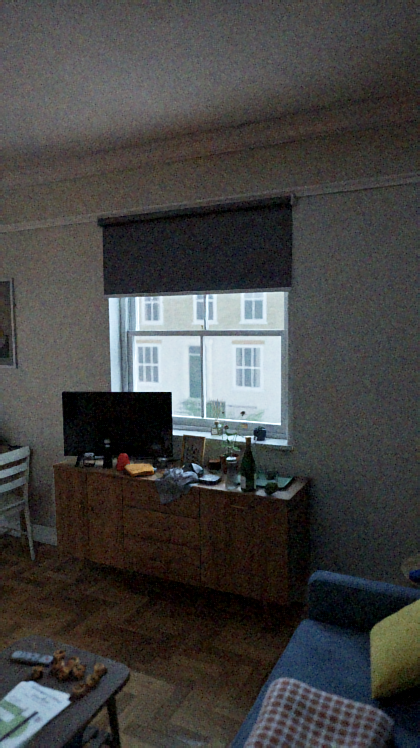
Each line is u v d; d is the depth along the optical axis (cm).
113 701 193.7
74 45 212.9
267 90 256.3
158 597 329.5
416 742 160.5
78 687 184.5
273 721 159.9
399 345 282.8
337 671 192.7
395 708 174.4
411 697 178.7
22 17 193.0
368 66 233.2
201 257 328.9
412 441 284.4
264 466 324.7
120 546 324.5
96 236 365.4
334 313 296.8
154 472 323.1
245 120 294.1
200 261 329.5
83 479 332.8
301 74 240.1
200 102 269.4
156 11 190.3
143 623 301.2
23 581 352.0
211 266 326.4
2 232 403.8
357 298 290.4
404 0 185.4
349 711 163.8
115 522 324.5
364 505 299.3
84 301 375.3
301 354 307.6
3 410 422.0
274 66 232.3
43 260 388.8
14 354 407.8
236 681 251.7
